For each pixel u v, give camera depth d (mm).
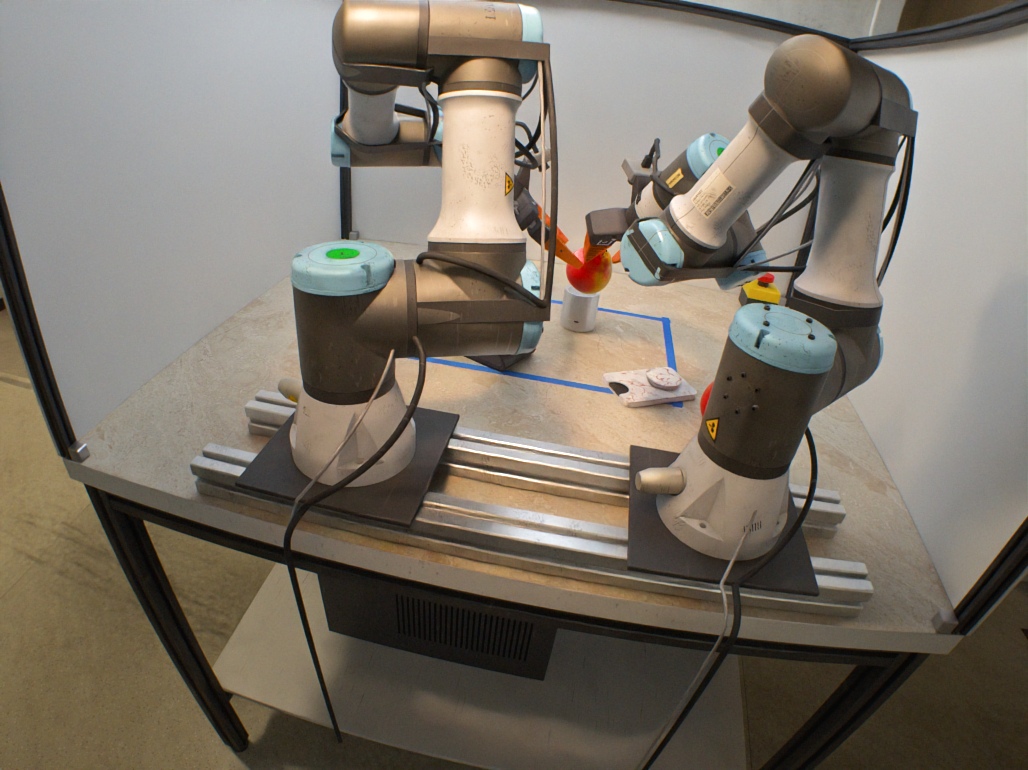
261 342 852
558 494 615
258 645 1029
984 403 503
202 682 865
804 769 659
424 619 990
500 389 790
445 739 915
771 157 407
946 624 456
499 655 1009
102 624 1227
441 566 526
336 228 1263
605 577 510
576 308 941
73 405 594
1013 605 1464
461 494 607
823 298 468
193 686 878
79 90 491
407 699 975
